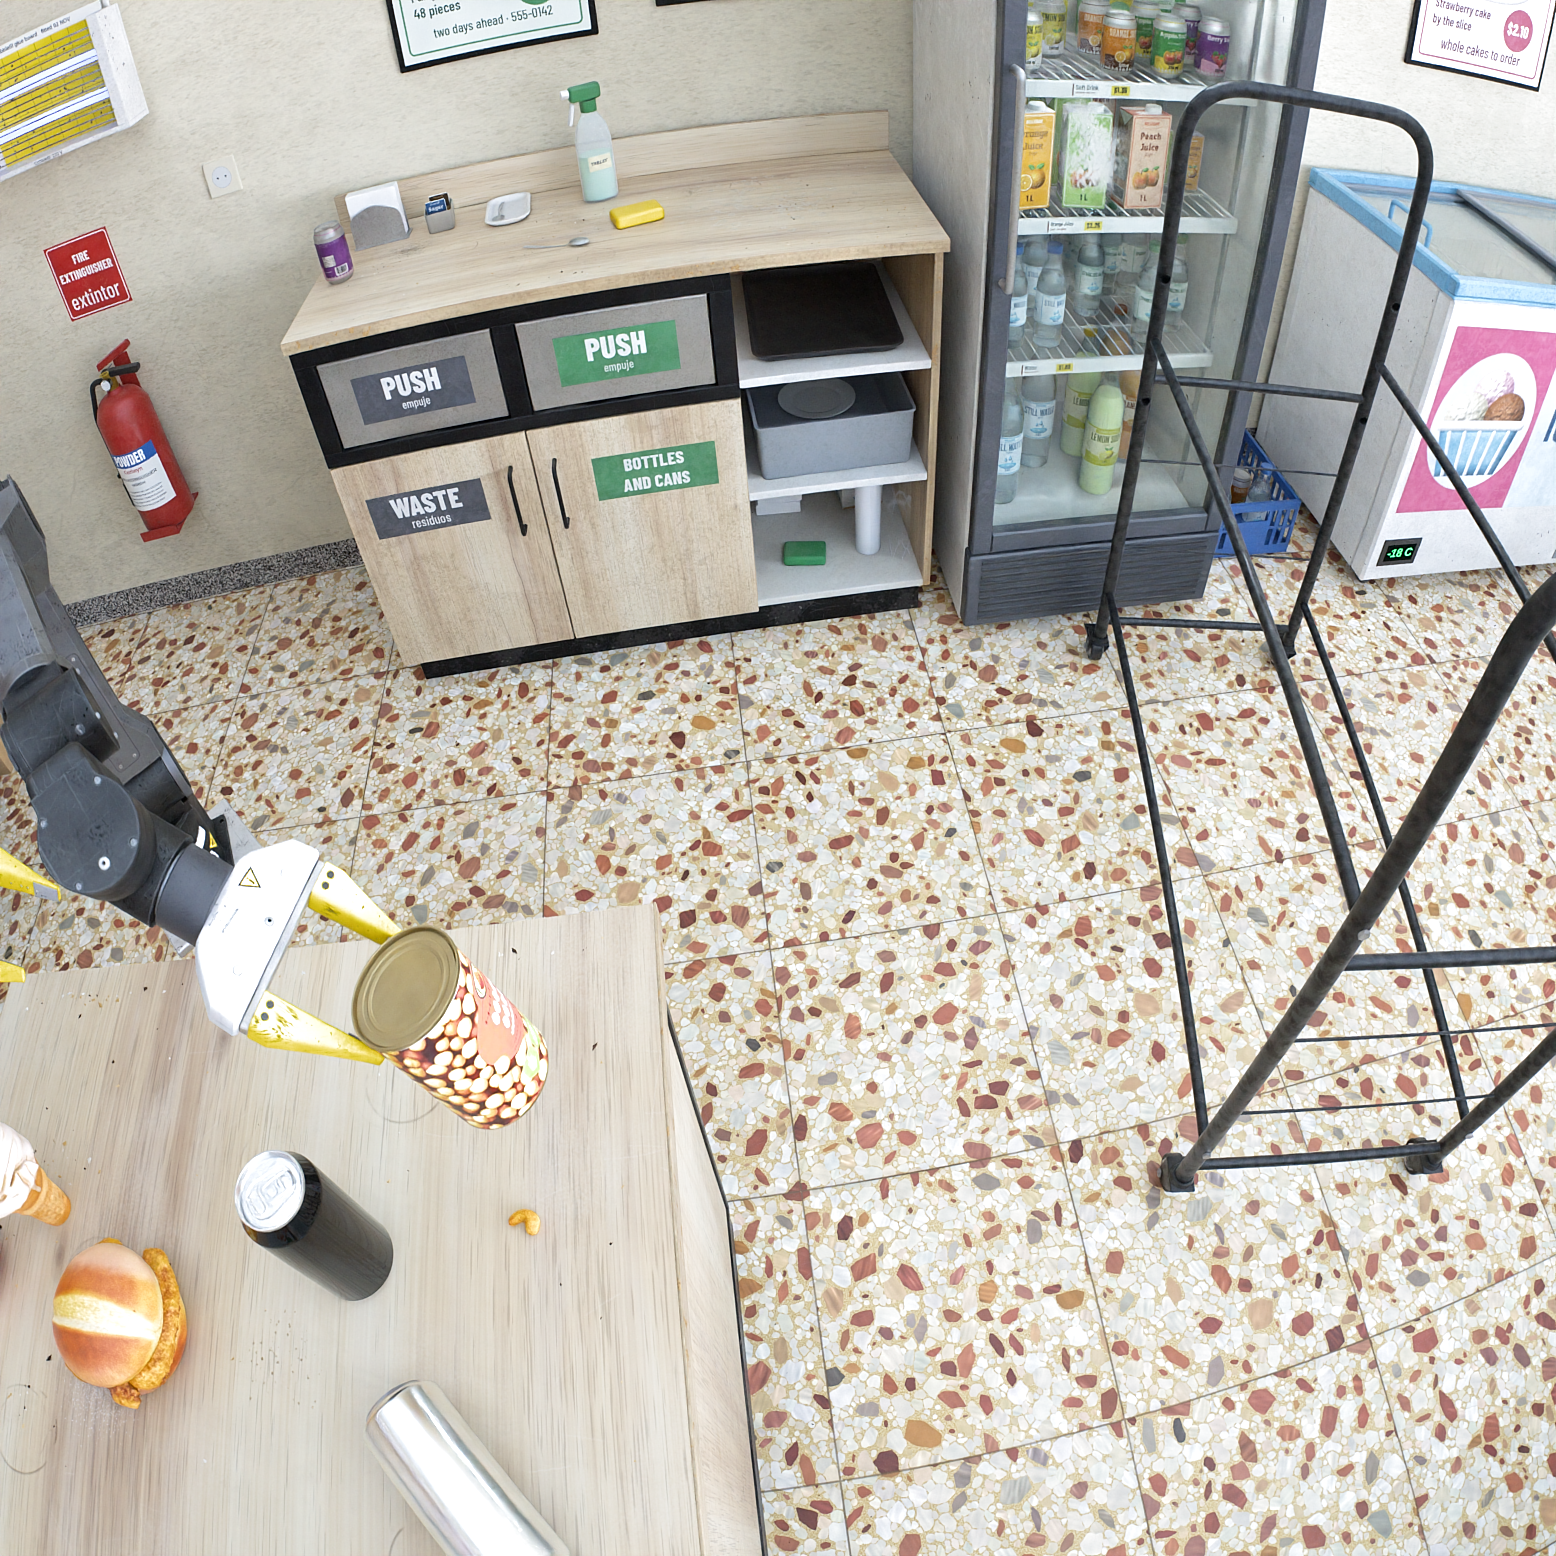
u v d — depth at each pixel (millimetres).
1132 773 2101
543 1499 583
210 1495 570
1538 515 2241
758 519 2538
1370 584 2451
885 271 2236
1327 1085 1620
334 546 2692
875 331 2031
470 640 2278
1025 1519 1238
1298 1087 1625
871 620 2448
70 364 2133
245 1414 612
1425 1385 1263
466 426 1896
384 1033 519
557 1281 683
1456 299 1770
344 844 2110
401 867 2062
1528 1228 1388
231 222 1993
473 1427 614
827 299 2143
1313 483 2498
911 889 1957
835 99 2028
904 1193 1581
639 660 2410
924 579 2354
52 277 1960
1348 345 2209
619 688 2355
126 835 445
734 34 1898
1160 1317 1409
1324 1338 1345
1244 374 1913
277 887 540
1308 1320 1368
